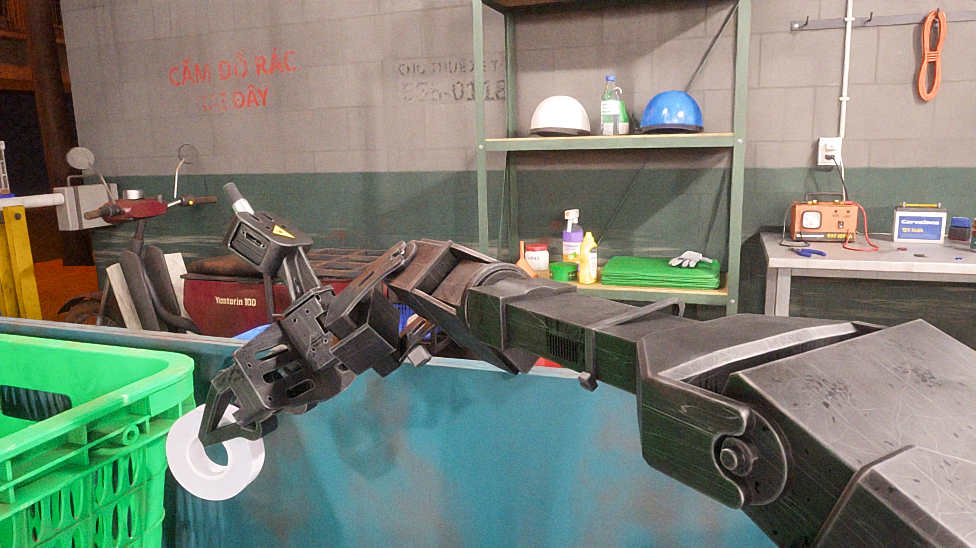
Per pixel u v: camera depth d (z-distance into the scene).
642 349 0.213
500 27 2.788
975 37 2.247
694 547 0.571
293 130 3.218
